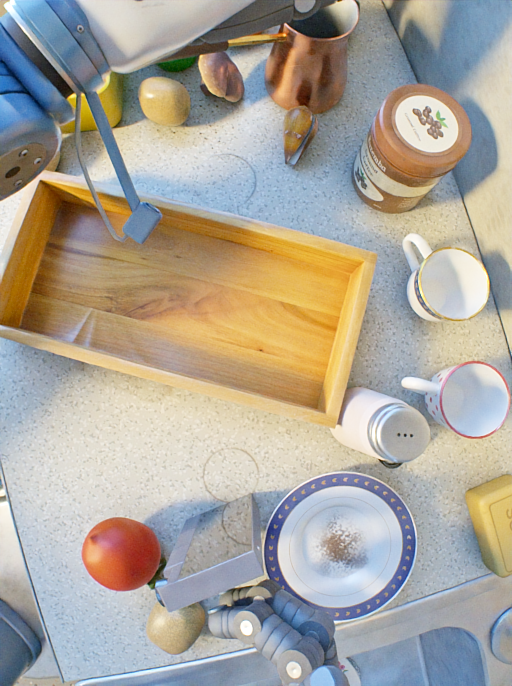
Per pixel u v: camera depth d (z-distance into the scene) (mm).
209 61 318
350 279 337
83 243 333
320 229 354
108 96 308
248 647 317
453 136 275
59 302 327
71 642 310
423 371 347
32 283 327
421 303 306
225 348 330
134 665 310
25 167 204
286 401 320
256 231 298
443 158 272
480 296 307
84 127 343
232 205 353
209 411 335
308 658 188
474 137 324
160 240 336
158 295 331
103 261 332
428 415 343
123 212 330
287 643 197
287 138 341
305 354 333
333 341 335
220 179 355
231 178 355
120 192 296
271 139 361
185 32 178
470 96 312
